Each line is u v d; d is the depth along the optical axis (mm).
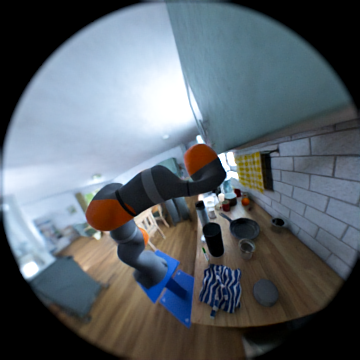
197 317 156
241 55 52
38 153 570
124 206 192
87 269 1057
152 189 217
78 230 2518
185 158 262
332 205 118
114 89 598
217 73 114
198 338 266
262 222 456
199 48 106
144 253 494
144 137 2071
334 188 111
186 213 2035
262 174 456
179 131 2503
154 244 1630
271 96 54
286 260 209
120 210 188
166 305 556
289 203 303
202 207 570
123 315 441
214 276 278
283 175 316
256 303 142
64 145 833
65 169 1375
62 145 805
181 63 294
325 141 113
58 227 2019
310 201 194
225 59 75
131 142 2022
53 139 615
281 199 356
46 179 1137
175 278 858
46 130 458
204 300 203
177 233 1810
